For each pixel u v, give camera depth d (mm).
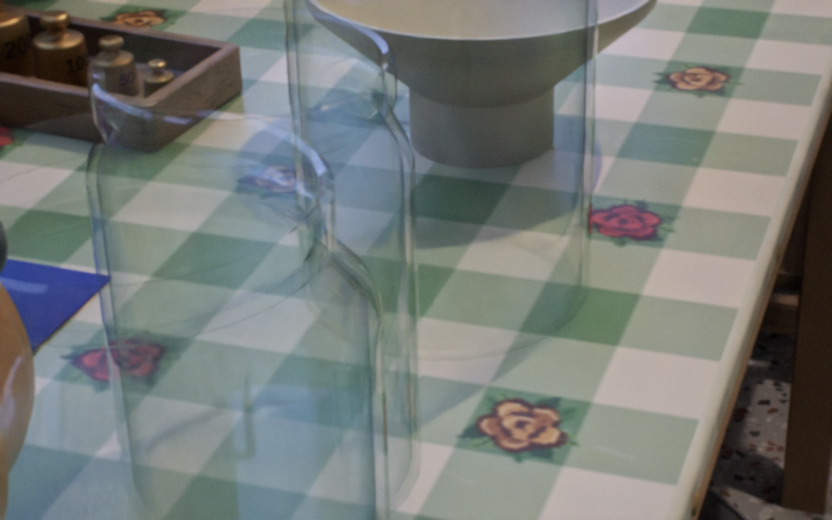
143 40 763
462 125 678
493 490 499
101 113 704
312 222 648
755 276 606
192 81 717
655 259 617
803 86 748
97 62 731
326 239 636
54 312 591
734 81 755
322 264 620
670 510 490
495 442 520
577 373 553
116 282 612
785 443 1876
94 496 502
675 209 651
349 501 496
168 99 704
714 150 695
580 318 583
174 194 671
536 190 667
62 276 613
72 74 742
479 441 521
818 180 1590
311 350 569
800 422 1721
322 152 702
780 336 2068
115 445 524
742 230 635
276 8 847
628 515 488
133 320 588
